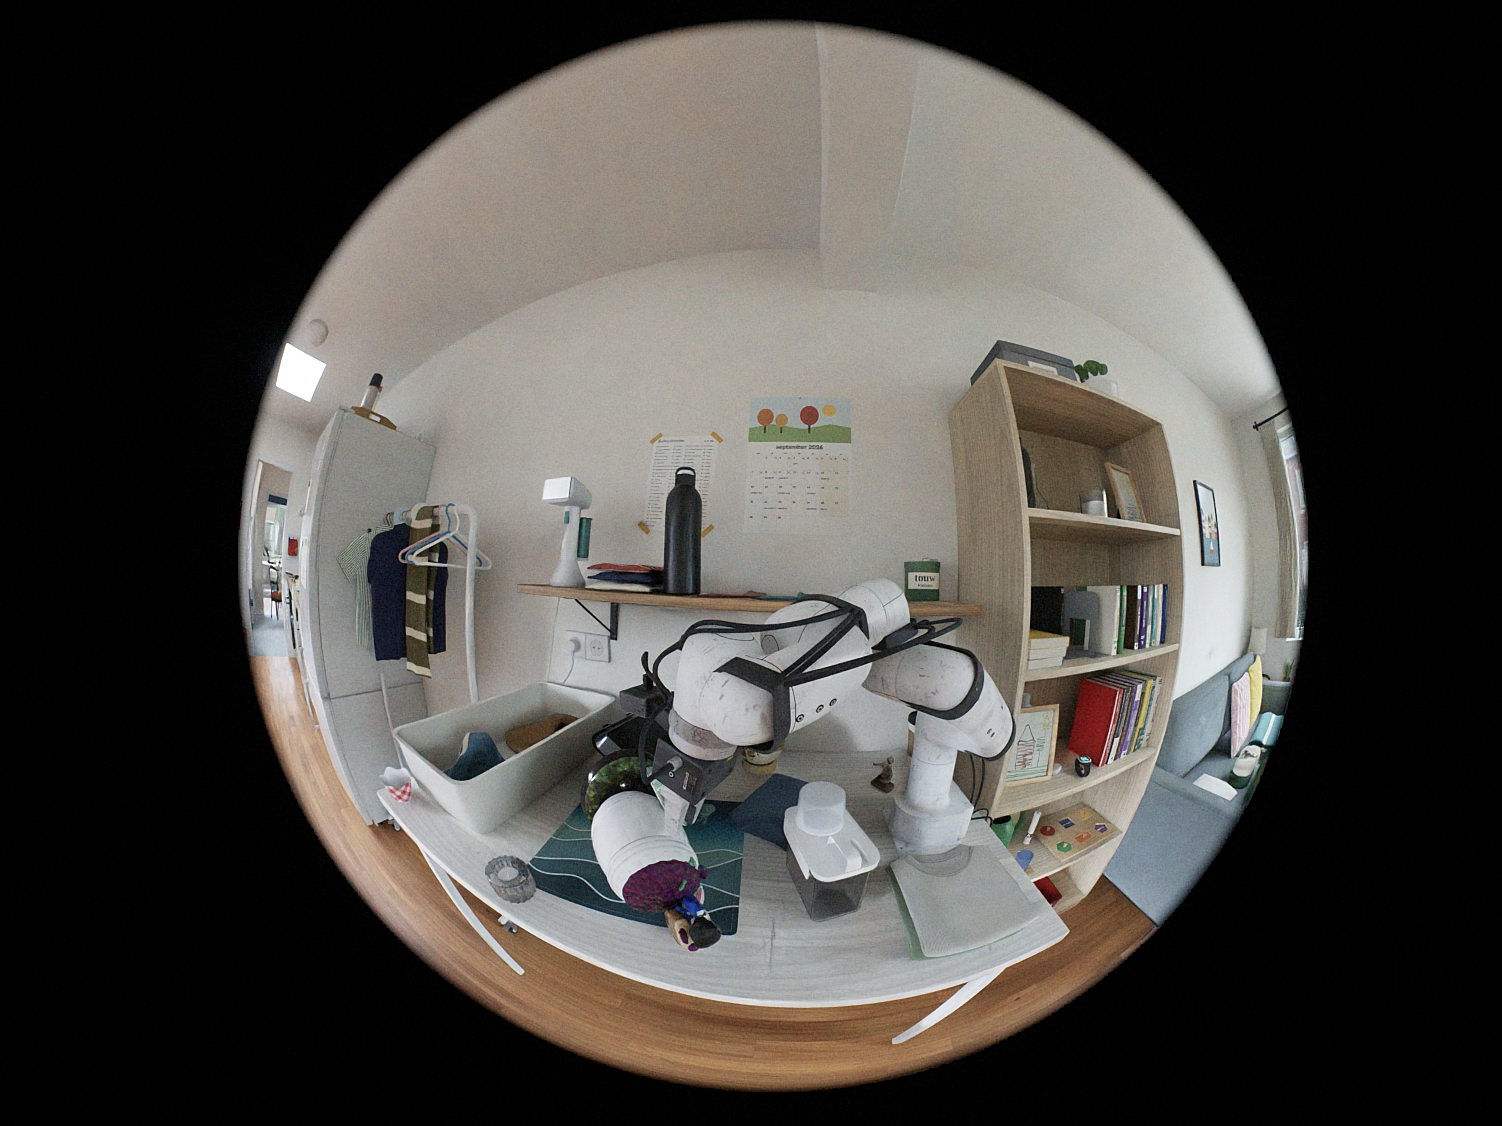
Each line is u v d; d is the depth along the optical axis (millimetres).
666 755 268
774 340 935
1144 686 512
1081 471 804
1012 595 570
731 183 664
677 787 261
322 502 433
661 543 908
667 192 674
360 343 623
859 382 900
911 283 918
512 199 470
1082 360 839
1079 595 617
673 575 673
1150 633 529
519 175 373
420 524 684
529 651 921
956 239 785
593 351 997
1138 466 651
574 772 588
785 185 676
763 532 882
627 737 578
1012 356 614
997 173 412
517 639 929
